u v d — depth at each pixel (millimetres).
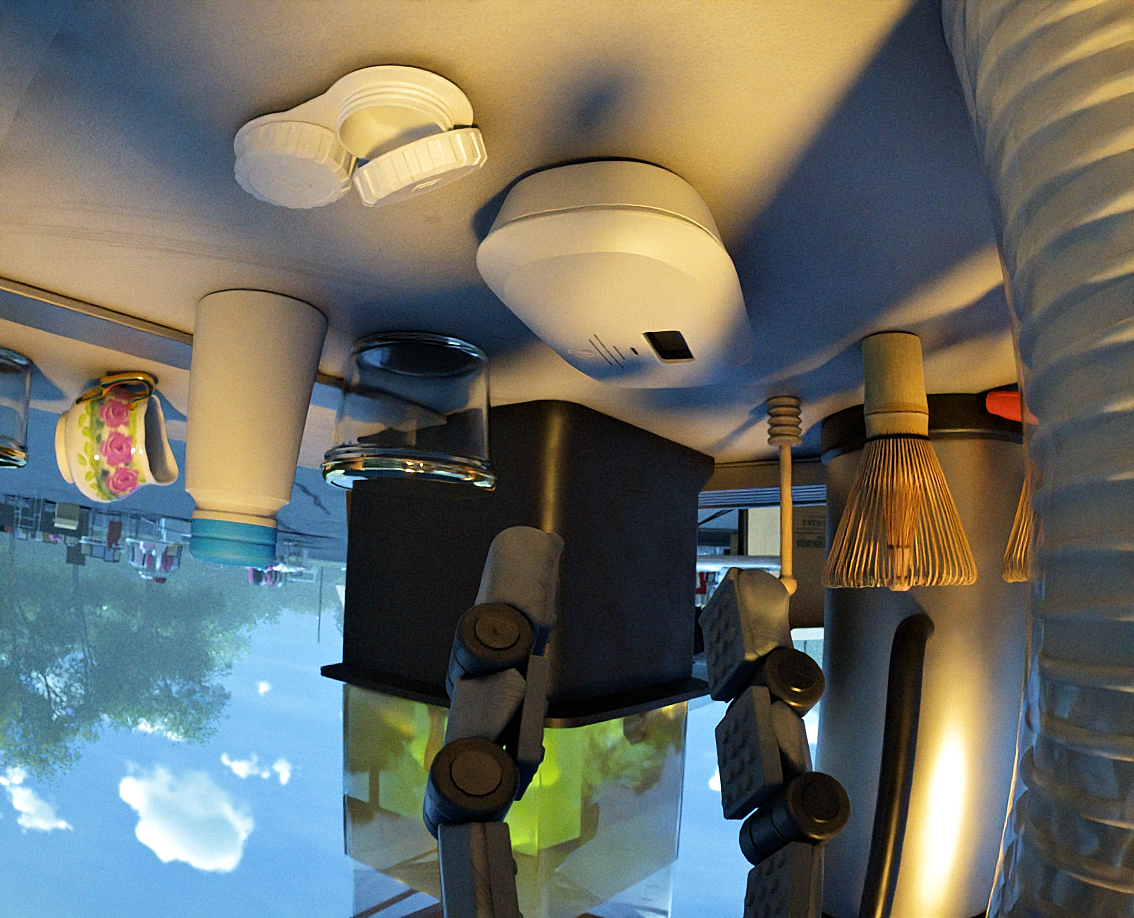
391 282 264
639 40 132
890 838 292
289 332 275
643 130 165
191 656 42401
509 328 312
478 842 88
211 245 226
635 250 169
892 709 310
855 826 352
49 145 150
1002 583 344
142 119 148
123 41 117
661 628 518
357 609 511
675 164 180
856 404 404
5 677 28535
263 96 147
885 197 183
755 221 207
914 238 204
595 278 181
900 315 267
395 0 119
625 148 174
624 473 490
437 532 474
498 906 81
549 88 150
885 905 284
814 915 87
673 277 179
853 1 111
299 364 281
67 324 281
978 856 315
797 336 302
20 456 340
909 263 222
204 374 263
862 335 294
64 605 33571
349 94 144
